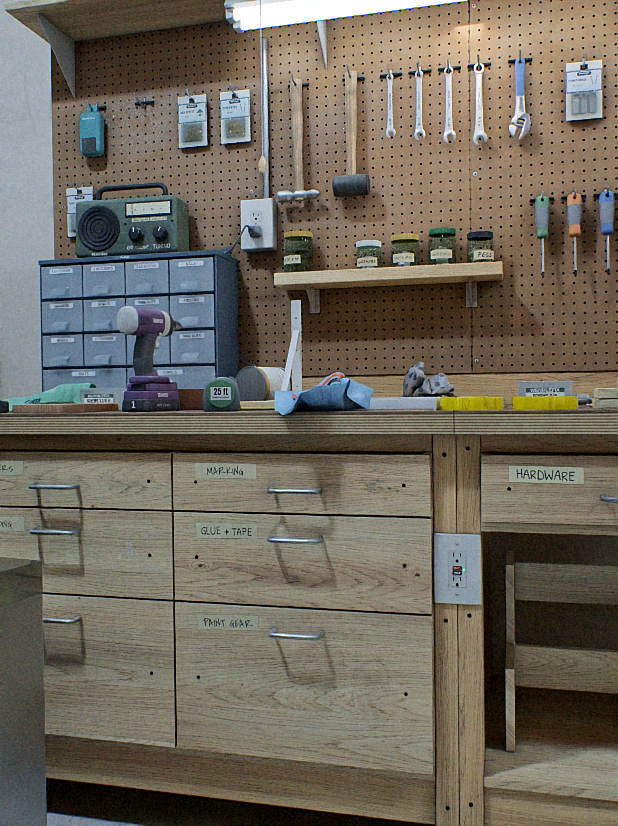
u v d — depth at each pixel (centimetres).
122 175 233.3
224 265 214.5
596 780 150.3
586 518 144.4
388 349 214.7
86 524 169.8
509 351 206.8
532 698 191.1
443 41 209.5
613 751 162.4
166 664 165.7
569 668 175.8
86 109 235.8
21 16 220.7
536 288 204.8
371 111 214.6
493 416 145.7
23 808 129.0
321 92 217.9
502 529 150.1
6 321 247.5
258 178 222.9
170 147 229.3
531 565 189.8
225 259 215.3
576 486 144.8
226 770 166.2
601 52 199.8
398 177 213.1
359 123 215.5
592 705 186.4
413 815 156.5
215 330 214.7
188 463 163.6
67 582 171.2
